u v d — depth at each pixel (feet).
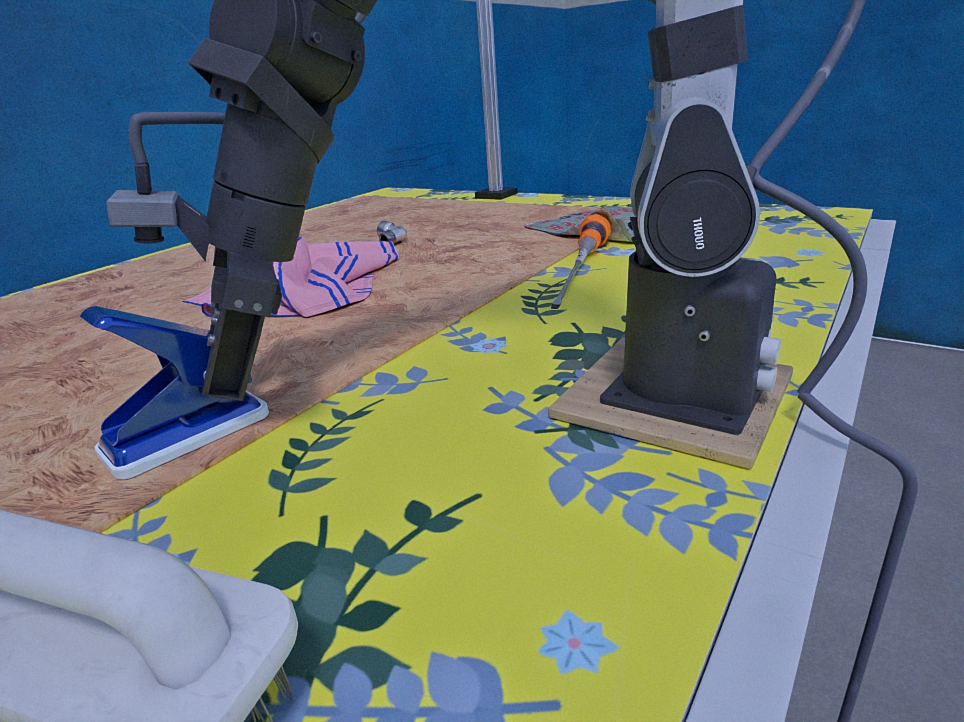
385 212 3.535
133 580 0.613
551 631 0.834
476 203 3.574
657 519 1.022
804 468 1.130
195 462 1.269
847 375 1.435
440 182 6.458
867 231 2.528
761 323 1.163
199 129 4.200
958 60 5.941
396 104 5.715
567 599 0.882
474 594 0.904
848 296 1.887
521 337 1.760
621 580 0.907
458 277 2.293
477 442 1.278
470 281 2.238
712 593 0.871
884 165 6.632
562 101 8.269
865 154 6.692
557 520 1.039
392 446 1.288
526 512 1.064
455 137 6.525
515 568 0.945
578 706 0.731
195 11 4.020
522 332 1.793
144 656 0.613
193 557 1.020
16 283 3.469
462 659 0.804
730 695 0.738
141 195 1.190
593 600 0.877
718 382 1.208
